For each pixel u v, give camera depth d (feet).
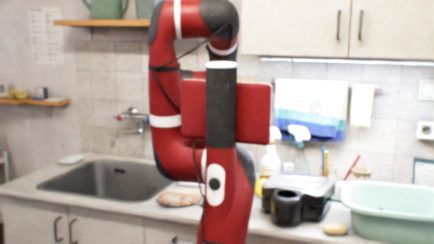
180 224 5.636
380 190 5.584
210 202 3.989
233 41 4.337
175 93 4.219
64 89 8.147
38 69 8.253
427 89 6.099
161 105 4.217
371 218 4.845
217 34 4.088
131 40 7.514
